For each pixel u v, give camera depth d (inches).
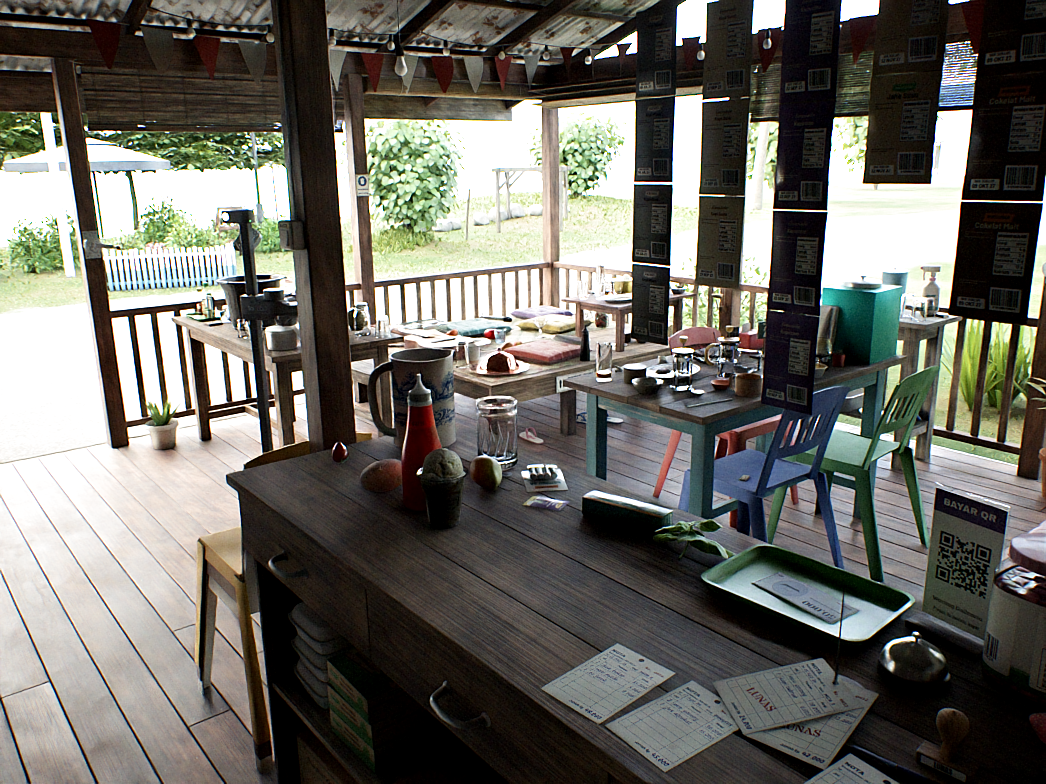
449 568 55.40
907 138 34.42
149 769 90.29
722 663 44.40
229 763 90.95
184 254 456.67
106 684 106.04
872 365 136.99
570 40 254.22
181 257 460.05
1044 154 30.76
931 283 170.03
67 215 558.62
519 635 47.37
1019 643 40.15
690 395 121.56
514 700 43.01
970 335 219.50
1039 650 39.45
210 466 182.16
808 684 41.35
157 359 199.14
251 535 72.27
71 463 185.81
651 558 56.29
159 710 100.11
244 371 212.98
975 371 207.81
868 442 138.72
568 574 54.32
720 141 41.56
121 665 109.37
